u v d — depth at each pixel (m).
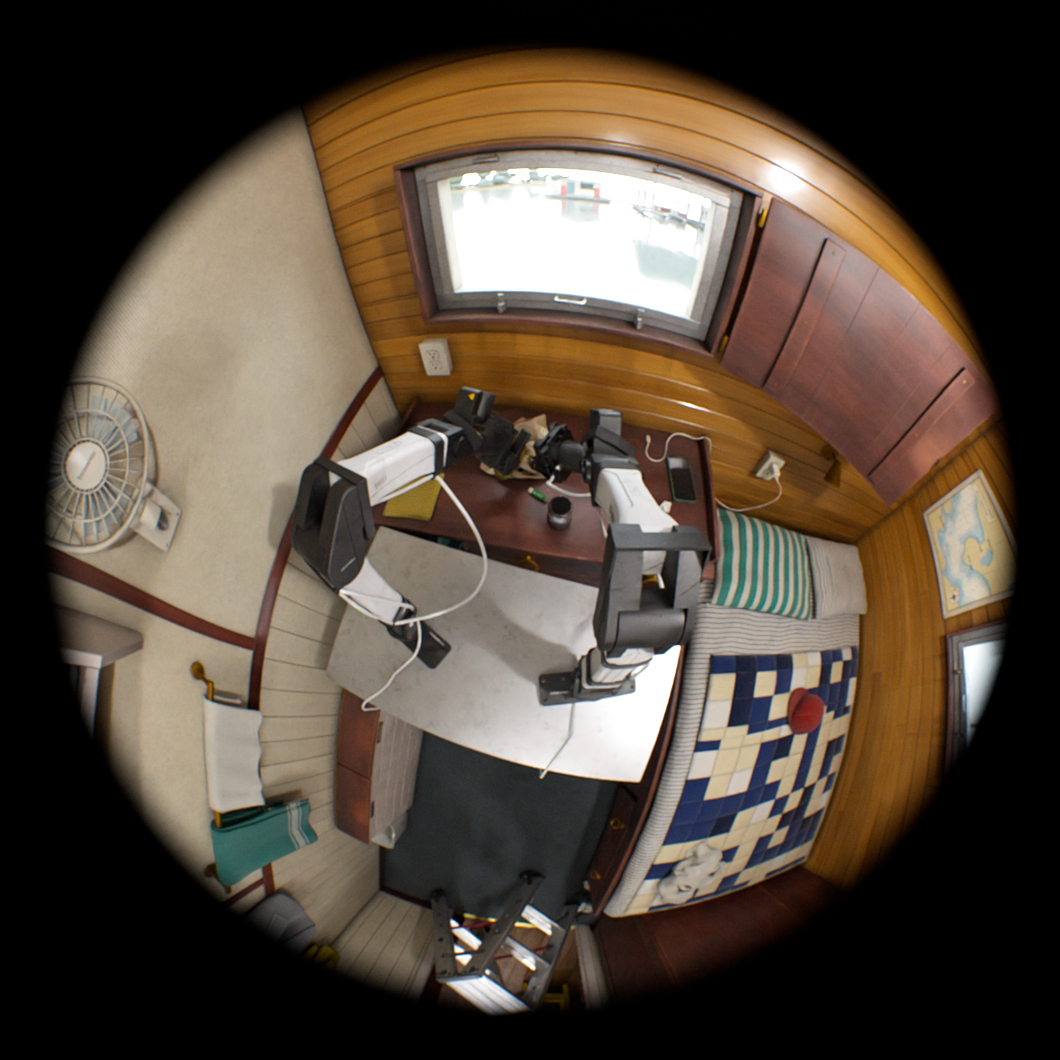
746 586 0.910
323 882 0.315
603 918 0.545
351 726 0.783
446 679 0.617
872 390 0.277
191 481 0.284
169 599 0.230
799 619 0.923
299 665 0.645
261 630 0.502
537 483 0.824
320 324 0.515
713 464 0.969
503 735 0.565
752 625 0.938
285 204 0.171
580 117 0.128
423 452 0.422
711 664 0.883
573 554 0.743
